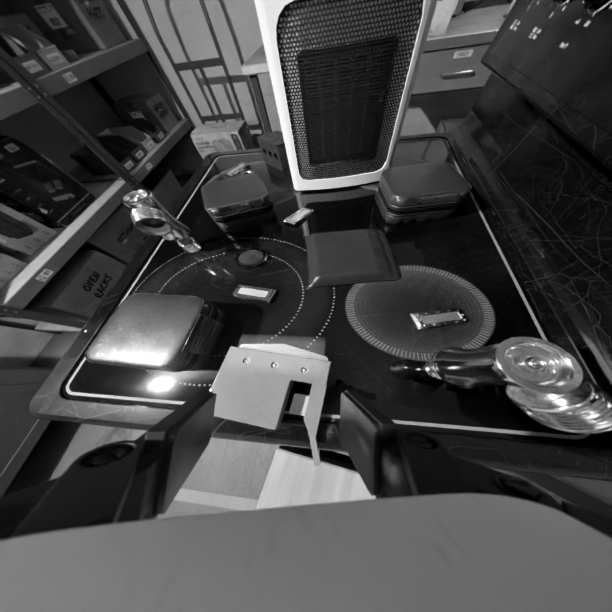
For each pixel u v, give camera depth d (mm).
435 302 228
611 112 164
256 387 180
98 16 1099
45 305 947
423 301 230
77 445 991
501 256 250
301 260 282
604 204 187
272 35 196
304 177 339
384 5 182
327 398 189
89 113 1494
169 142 1505
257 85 1082
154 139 1444
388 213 285
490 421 168
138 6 1182
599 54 177
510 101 298
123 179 1194
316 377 179
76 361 236
